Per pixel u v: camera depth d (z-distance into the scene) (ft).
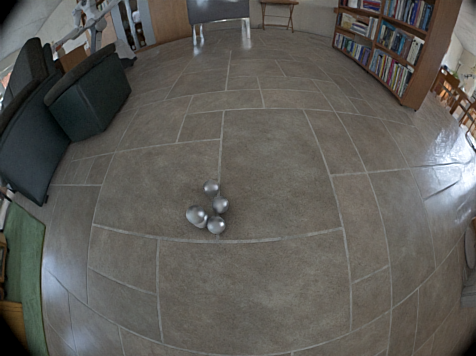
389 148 1.729
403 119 2.221
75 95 1.220
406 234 1.052
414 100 2.277
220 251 1.171
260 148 1.717
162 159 1.679
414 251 0.911
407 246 0.974
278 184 1.484
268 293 0.971
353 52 3.846
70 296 0.572
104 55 1.497
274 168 1.579
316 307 0.857
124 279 0.940
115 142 1.911
